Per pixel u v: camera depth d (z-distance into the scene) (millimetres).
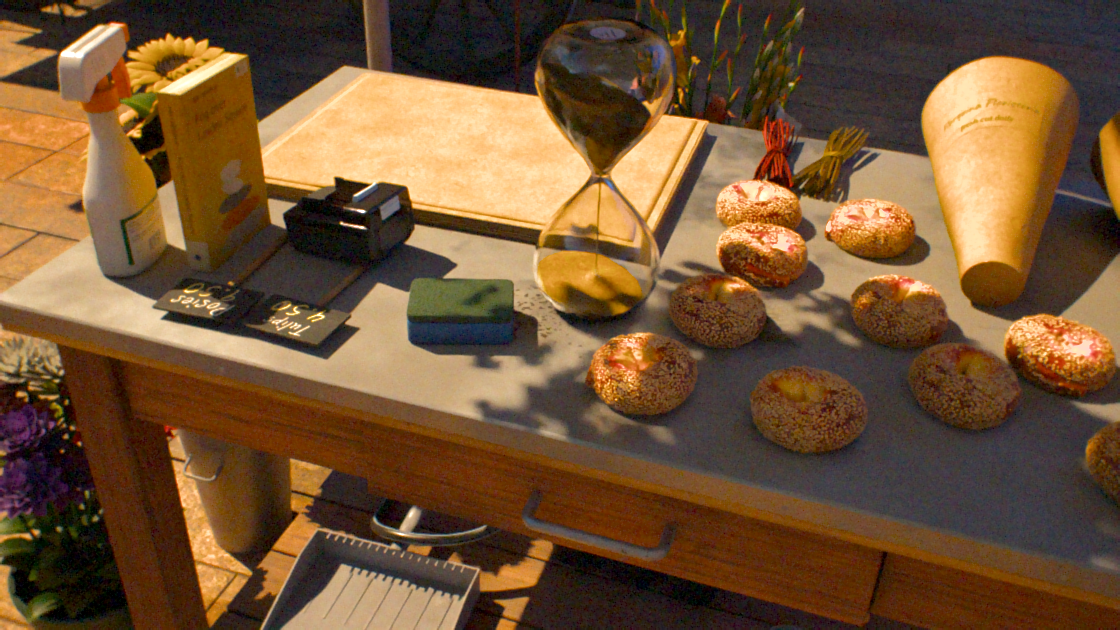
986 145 1104
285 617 1422
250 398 1023
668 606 1461
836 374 890
